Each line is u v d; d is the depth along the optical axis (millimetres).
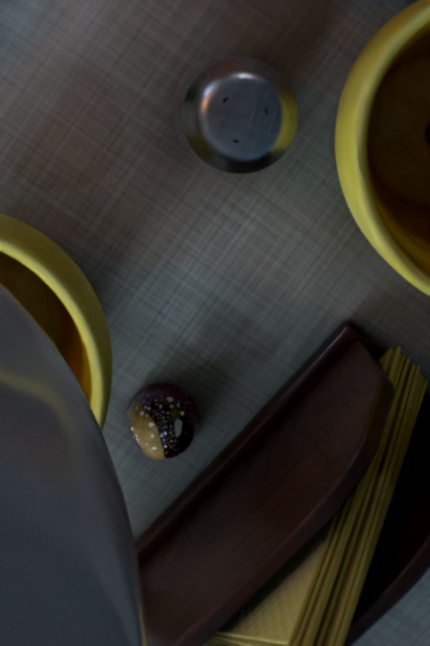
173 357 385
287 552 300
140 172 366
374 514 322
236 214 372
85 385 314
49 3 349
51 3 349
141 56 355
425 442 355
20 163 364
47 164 364
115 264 375
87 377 313
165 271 376
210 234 373
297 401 381
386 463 339
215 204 370
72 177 366
